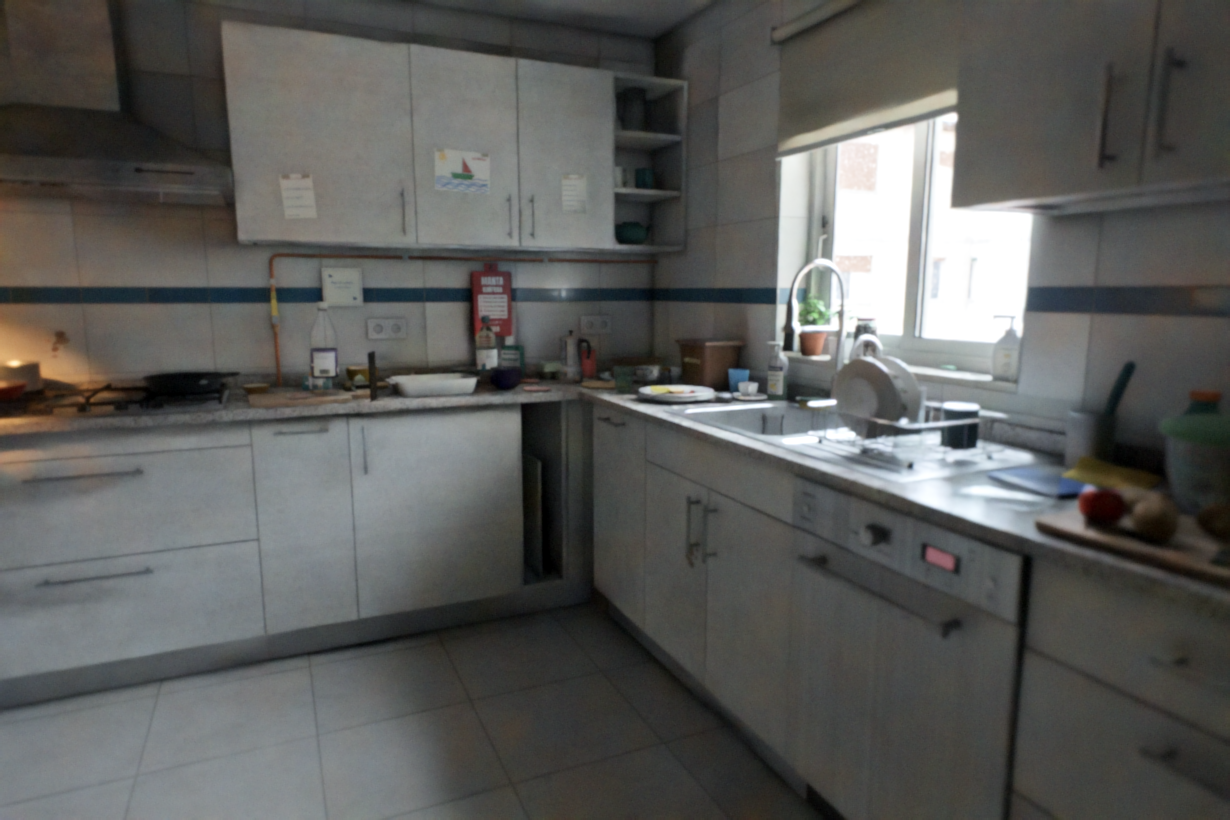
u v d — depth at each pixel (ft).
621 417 8.786
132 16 8.777
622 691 8.103
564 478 9.822
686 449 7.436
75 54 7.978
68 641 7.763
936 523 4.608
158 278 9.245
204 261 9.416
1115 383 5.191
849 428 5.846
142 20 8.820
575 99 9.931
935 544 4.596
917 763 4.868
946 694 4.614
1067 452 5.454
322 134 8.777
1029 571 4.113
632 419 8.518
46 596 7.629
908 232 7.739
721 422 8.139
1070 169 4.599
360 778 6.673
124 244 9.056
